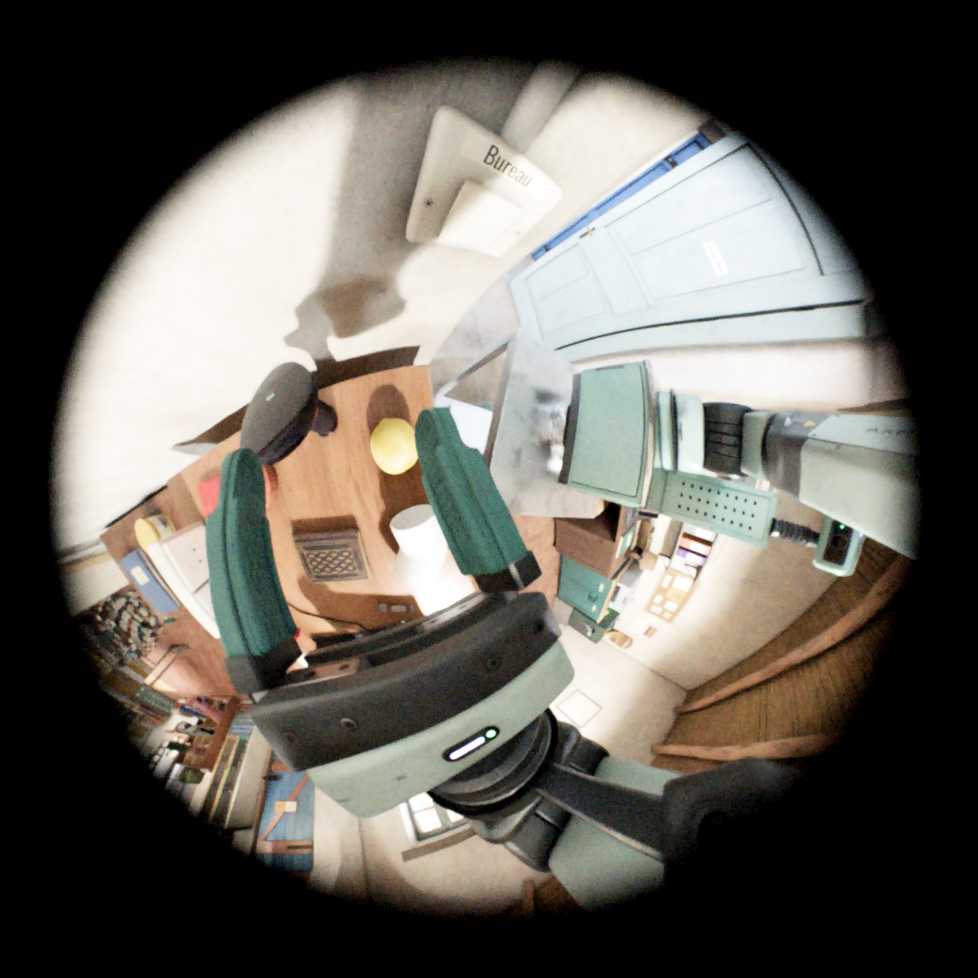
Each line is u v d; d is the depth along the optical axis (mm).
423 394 246
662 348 456
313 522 195
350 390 191
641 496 208
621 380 232
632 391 216
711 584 636
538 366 352
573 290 669
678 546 897
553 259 580
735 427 78
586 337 821
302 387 61
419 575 226
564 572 1971
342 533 208
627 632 1591
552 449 400
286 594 161
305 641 172
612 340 671
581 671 1614
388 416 229
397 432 193
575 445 327
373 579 256
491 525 64
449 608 71
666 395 183
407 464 209
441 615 65
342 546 208
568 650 2091
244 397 86
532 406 364
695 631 651
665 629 1038
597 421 282
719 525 155
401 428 197
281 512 160
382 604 261
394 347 236
